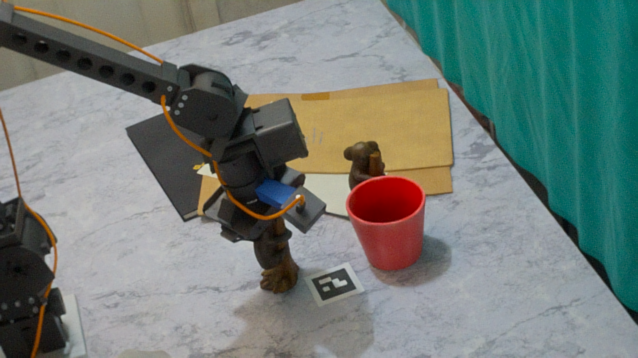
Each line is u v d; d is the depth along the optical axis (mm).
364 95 1914
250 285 1576
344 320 1489
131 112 2001
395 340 1444
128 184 1822
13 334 1473
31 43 1269
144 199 1782
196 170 1796
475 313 1459
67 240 1728
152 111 1992
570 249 1526
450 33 1845
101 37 2987
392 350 1430
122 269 1649
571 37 1368
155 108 1998
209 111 1339
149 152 1860
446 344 1423
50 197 1829
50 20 2914
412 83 1920
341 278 1556
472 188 1669
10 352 1488
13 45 1267
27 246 1406
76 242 1720
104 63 1298
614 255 1410
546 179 1627
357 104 1888
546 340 1398
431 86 1903
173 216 1733
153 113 1986
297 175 1459
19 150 1962
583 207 1471
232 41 2149
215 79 1347
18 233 1400
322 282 1556
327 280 1558
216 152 1365
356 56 2029
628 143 1271
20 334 1476
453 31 1837
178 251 1662
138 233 1713
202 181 1763
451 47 1862
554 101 1471
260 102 1923
